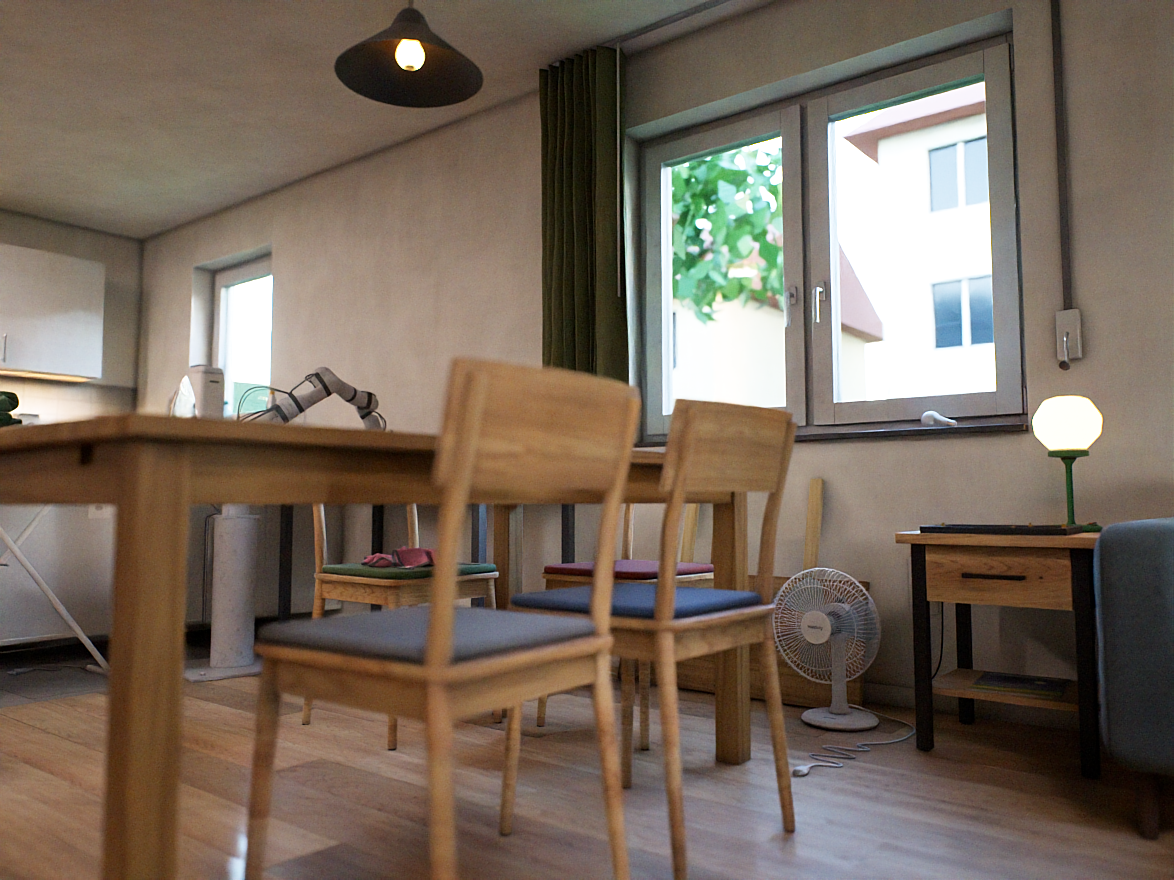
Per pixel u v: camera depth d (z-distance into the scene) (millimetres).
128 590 1123
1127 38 2582
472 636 1239
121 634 1127
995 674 2517
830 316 3231
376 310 4634
